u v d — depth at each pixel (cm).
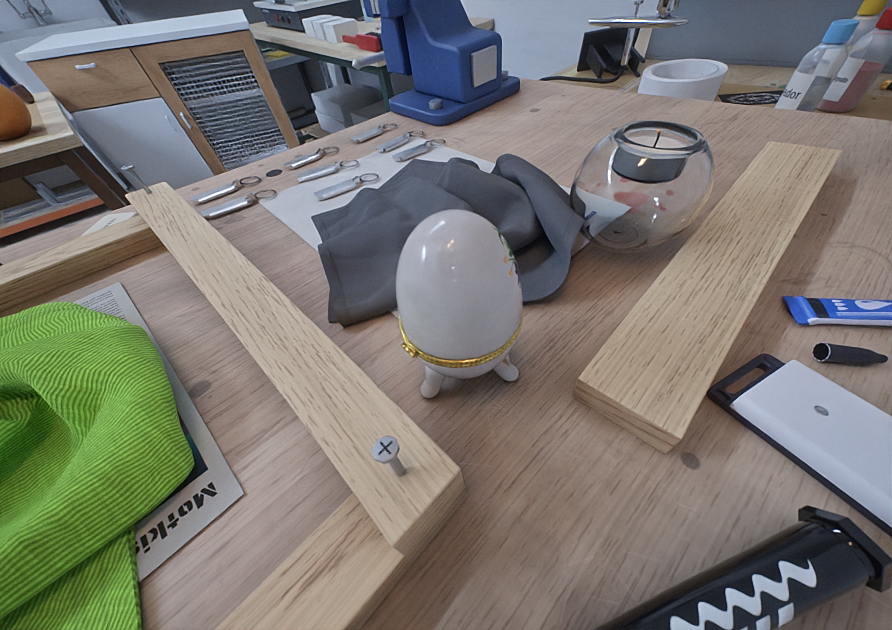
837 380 17.1
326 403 14.7
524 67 159.4
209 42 140.1
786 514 13.7
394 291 22.7
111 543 14.9
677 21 49.8
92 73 133.6
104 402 17.3
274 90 156.8
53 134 96.8
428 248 11.7
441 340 13.0
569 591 12.7
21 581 13.1
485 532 14.0
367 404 14.4
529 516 14.3
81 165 102.4
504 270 12.3
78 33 149.2
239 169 41.7
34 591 13.4
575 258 25.0
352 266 25.7
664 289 19.6
